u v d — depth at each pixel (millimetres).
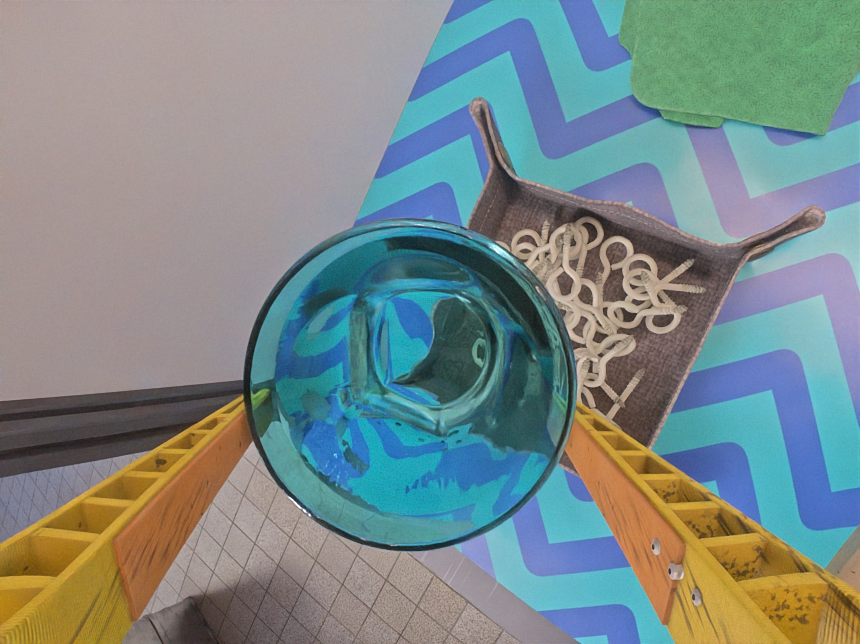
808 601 62
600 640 343
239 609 1584
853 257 278
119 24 215
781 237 259
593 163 348
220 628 1628
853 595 60
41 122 209
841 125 280
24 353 255
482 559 382
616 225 340
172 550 91
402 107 411
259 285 380
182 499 96
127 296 296
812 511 287
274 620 1519
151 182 273
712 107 307
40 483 2162
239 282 363
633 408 335
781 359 298
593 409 328
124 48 222
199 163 292
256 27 275
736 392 309
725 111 304
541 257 349
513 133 373
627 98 338
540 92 364
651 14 321
